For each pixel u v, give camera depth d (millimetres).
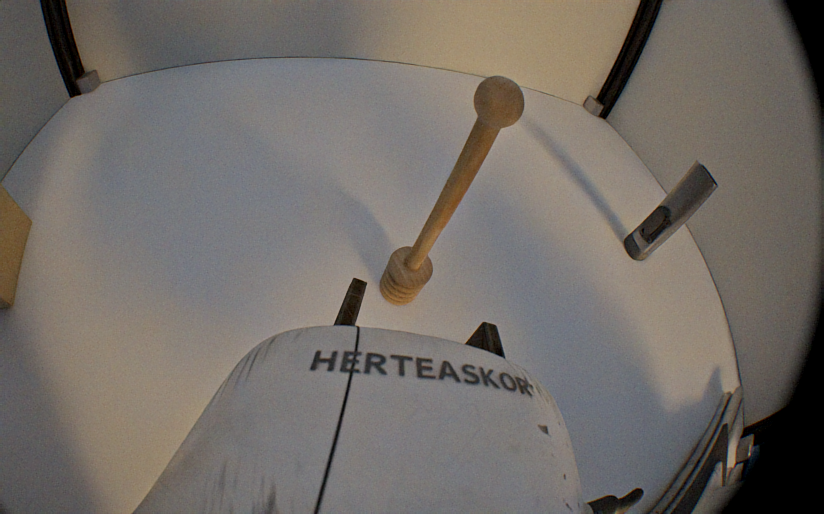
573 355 111
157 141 191
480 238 161
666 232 126
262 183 171
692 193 98
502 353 58
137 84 264
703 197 90
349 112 237
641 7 202
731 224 123
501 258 152
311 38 303
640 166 287
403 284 110
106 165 168
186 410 82
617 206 205
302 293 128
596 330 121
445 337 120
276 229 150
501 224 170
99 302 102
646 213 208
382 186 181
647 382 90
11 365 52
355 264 142
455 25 296
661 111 246
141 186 158
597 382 98
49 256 108
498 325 125
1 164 132
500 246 158
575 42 294
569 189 208
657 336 112
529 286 141
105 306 102
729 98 100
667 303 131
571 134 288
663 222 124
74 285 103
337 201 168
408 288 115
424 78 312
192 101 234
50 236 117
